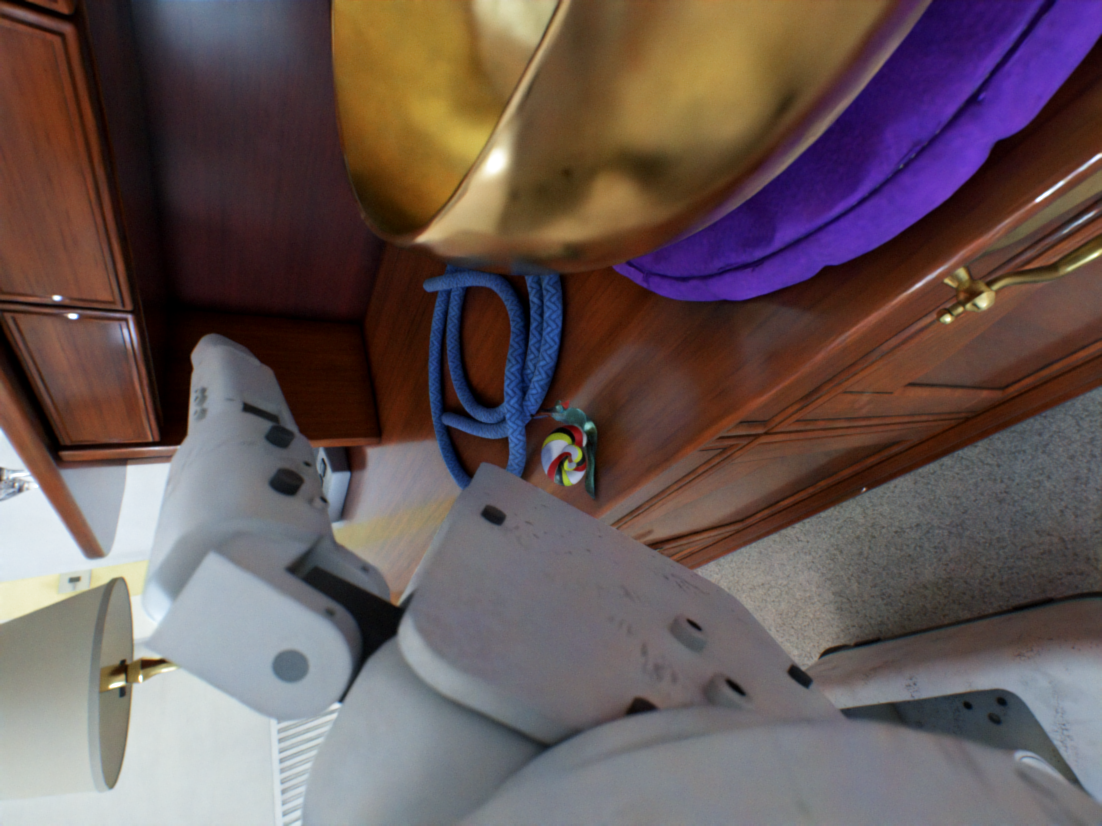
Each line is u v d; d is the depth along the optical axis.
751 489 0.562
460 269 0.386
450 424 0.409
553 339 0.285
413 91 0.201
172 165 0.449
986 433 0.626
